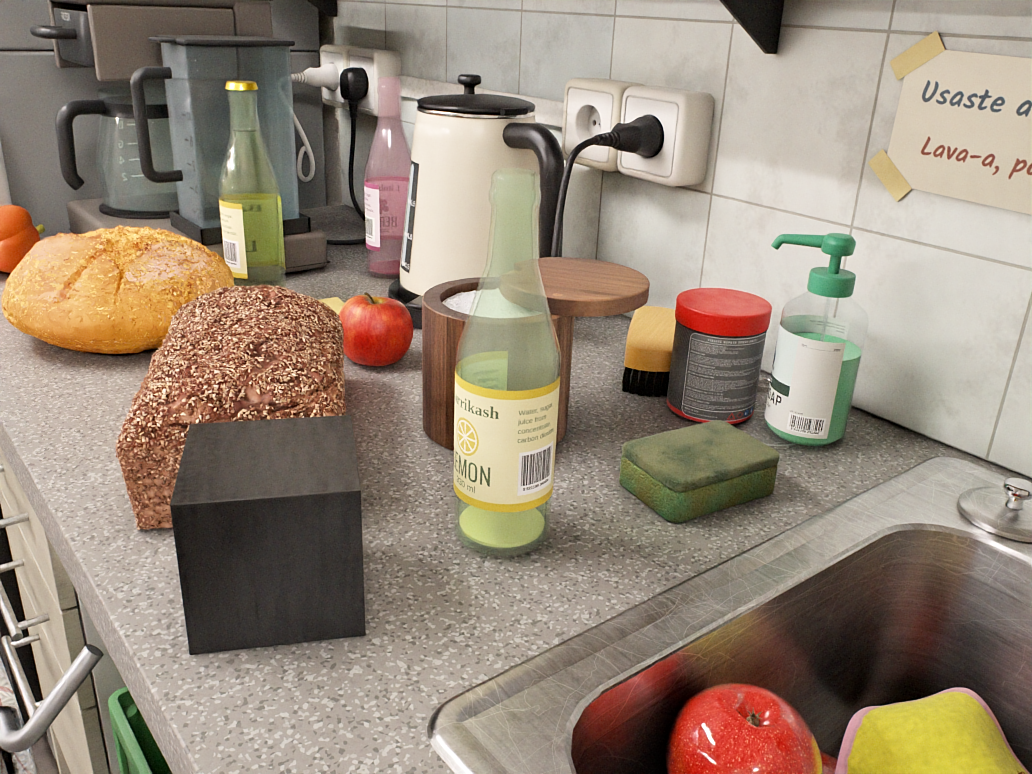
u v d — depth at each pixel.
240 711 0.420
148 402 0.539
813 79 0.734
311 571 0.449
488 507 0.527
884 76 0.687
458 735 0.406
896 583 0.608
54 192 1.188
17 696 1.395
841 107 0.720
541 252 0.845
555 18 0.957
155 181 0.991
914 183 0.684
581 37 0.933
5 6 1.086
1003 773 0.466
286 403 0.539
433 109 0.861
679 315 0.716
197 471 0.448
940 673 0.619
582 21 0.927
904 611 0.616
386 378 0.792
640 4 0.861
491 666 0.455
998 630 0.584
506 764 0.394
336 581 0.455
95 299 0.764
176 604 0.490
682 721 0.462
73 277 0.778
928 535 0.598
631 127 0.808
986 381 0.675
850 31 0.700
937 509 0.615
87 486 0.601
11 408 0.705
